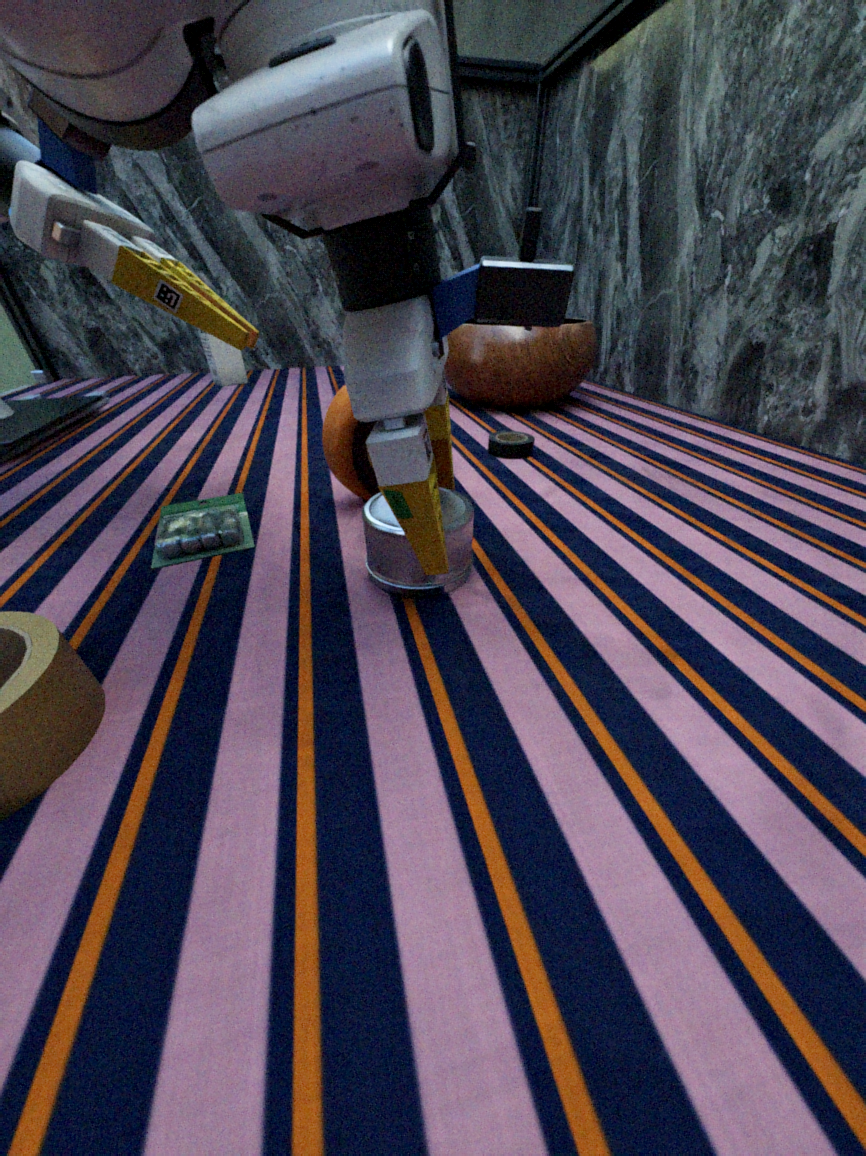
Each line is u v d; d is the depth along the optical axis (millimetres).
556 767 184
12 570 321
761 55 522
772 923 138
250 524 379
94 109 178
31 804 173
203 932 138
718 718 204
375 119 109
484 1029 119
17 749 165
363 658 240
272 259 1003
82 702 195
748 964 130
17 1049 117
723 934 136
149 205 902
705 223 627
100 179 863
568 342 617
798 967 129
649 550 334
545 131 967
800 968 129
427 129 132
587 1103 108
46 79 155
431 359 188
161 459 530
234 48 137
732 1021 120
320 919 140
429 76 133
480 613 272
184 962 132
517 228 1087
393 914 141
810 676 225
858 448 488
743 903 143
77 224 269
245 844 160
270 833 163
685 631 255
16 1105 109
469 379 667
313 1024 120
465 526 270
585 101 830
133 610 278
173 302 300
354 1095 110
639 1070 113
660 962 131
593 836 161
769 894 145
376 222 168
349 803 172
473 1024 120
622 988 126
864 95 437
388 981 128
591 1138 104
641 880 149
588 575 306
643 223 738
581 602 280
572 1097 109
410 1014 122
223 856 157
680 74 629
